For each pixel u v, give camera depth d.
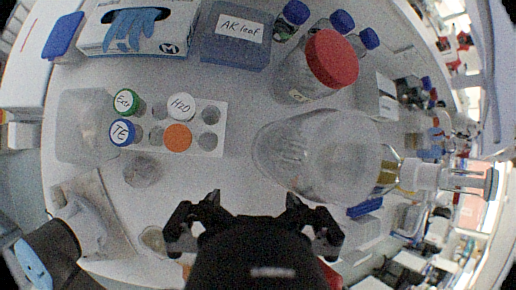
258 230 0.074
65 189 0.182
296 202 0.166
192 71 0.288
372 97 0.376
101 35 0.165
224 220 0.110
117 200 0.239
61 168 0.185
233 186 0.318
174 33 0.215
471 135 0.519
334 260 0.099
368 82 0.385
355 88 0.431
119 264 0.226
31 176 0.504
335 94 0.402
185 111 0.178
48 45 0.100
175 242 0.094
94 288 0.094
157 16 0.214
